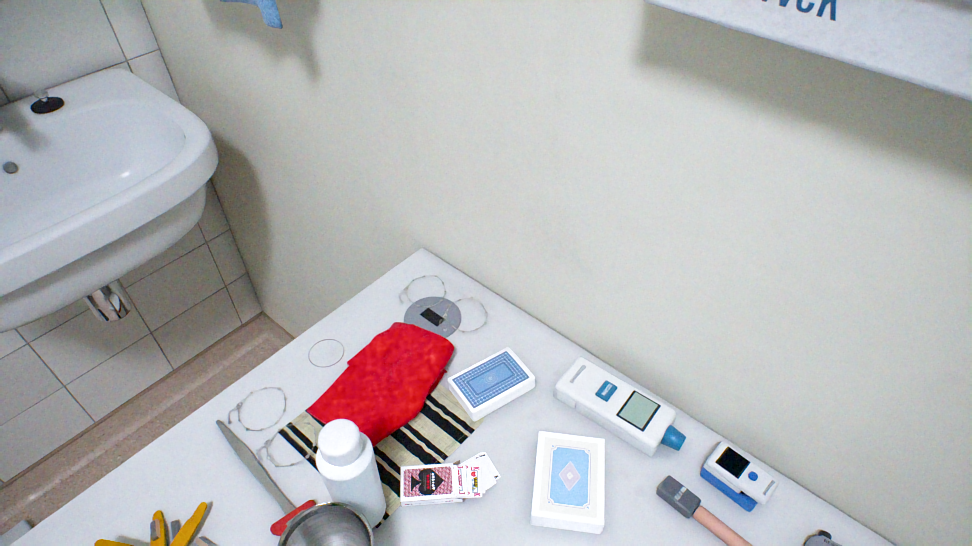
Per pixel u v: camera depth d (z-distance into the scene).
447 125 0.716
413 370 0.710
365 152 0.872
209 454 0.671
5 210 0.982
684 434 0.690
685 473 0.658
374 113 0.803
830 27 0.345
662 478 0.654
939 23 0.312
